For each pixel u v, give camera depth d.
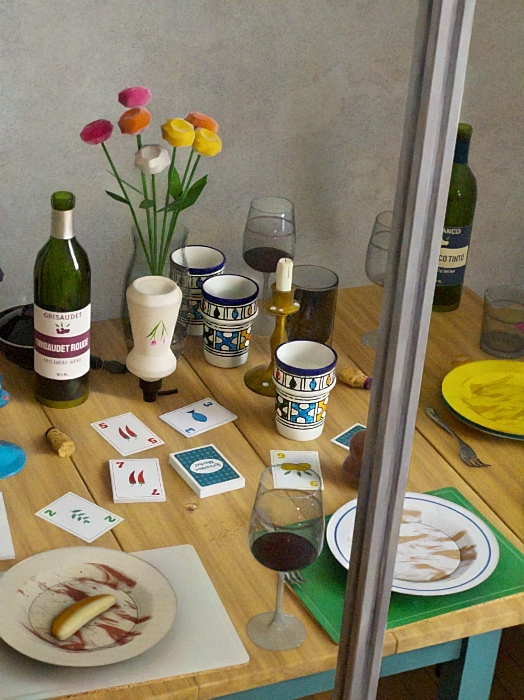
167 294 1.938
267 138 2.728
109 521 1.785
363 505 0.842
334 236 2.893
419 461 1.953
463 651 1.770
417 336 0.783
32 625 1.589
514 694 2.683
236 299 2.068
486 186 2.984
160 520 1.796
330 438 1.987
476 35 2.804
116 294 2.756
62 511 1.795
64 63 2.500
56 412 1.994
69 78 2.517
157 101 2.603
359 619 0.867
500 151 2.957
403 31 2.736
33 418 1.977
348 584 0.873
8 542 1.728
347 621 0.883
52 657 1.528
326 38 2.678
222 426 1.994
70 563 1.671
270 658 1.590
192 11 2.549
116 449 1.924
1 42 2.439
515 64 2.872
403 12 2.717
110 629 1.592
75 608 1.601
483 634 1.761
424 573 1.719
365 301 2.352
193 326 2.198
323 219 2.863
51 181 2.594
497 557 1.733
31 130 2.534
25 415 1.982
